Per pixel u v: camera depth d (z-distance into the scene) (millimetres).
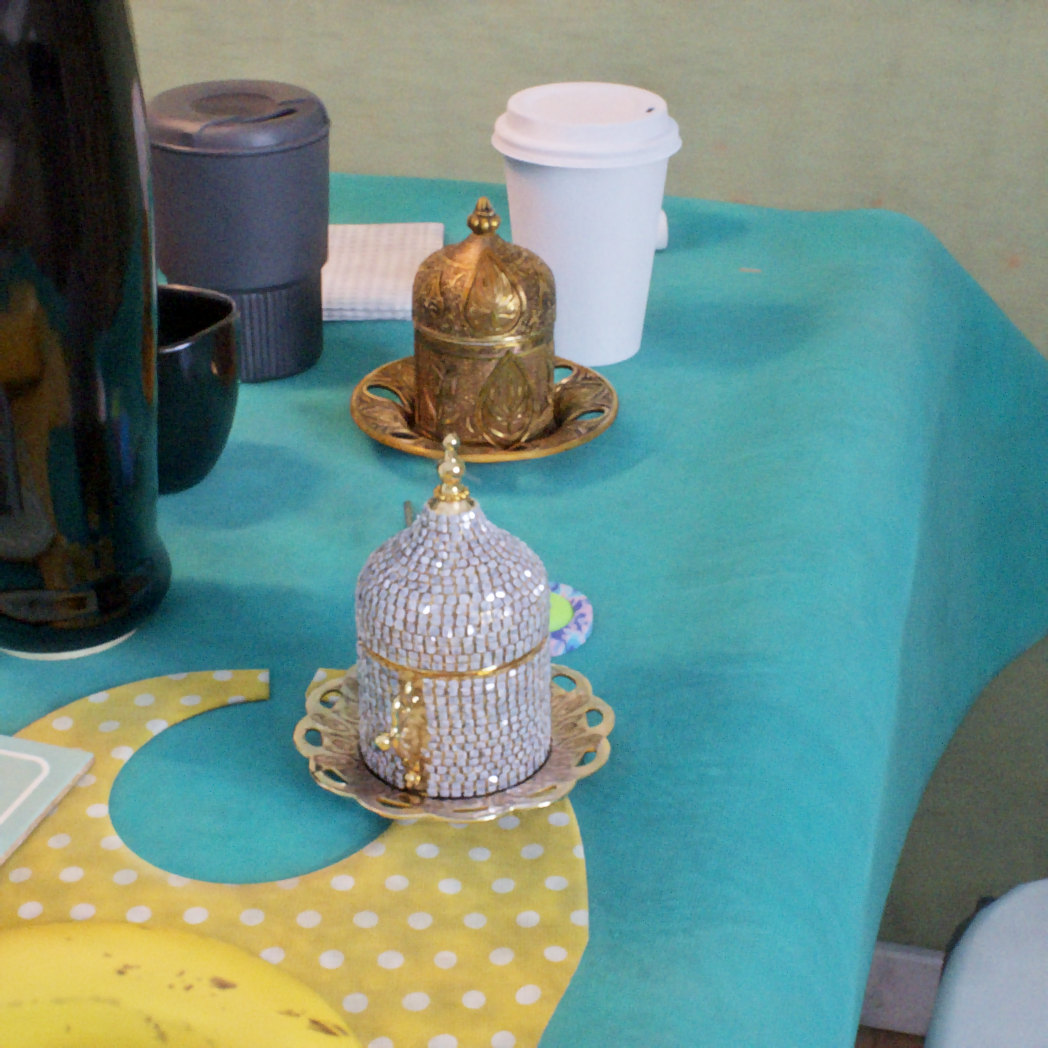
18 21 577
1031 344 1213
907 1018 1574
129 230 632
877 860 962
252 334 908
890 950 1552
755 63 1254
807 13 1230
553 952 550
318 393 914
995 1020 949
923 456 908
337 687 651
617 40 1269
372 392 915
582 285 919
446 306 814
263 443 863
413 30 1301
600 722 661
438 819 584
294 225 888
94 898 571
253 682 679
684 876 569
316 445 862
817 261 1074
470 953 552
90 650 697
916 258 1080
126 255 634
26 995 492
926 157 1254
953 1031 945
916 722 1094
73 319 626
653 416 894
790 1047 521
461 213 1144
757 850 580
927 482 1053
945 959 1040
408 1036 522
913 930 1548
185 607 732
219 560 765
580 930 557
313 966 545
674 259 1086
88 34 595
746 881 566
